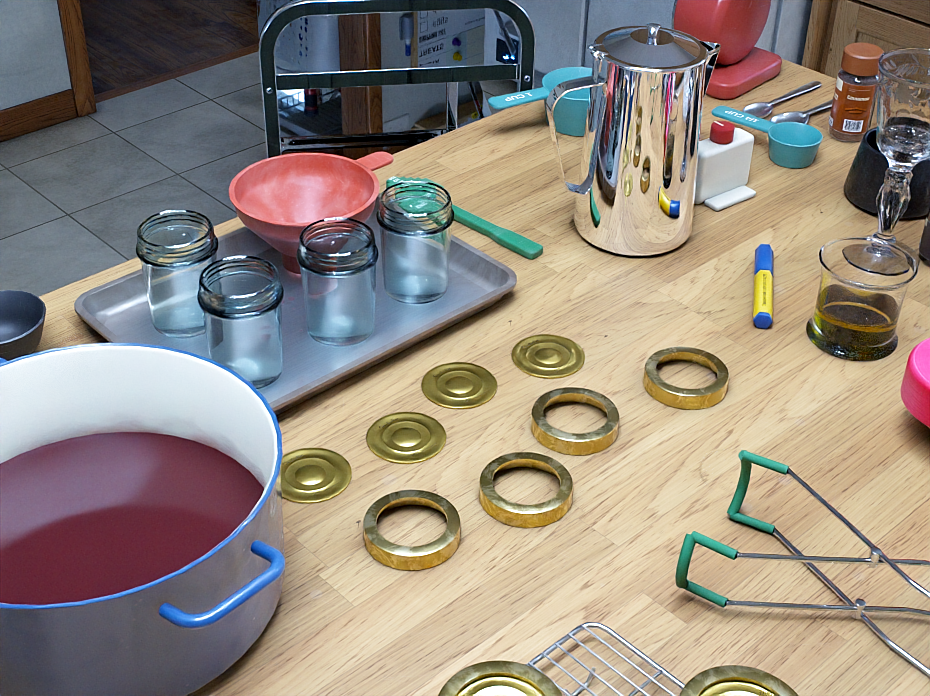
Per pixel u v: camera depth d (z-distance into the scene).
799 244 1.356
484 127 1.559
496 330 1.224
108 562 0.912
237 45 4.007
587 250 1.340
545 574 0.974
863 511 1.034
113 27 4.102
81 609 0.779
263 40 2.124
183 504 0.960
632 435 1.105
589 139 1.296
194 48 3.984
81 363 0.985
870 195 1.395
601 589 0.963
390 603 0.948
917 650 0.921
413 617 0.938
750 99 1.632
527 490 1.048
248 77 3.824
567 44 3.515
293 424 1.109
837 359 1.196
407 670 0.899
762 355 1.199
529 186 1.445
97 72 3.835
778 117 1.575
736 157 1.414
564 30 3.503
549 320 1.239
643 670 0.902
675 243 1.330
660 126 1.248
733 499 1.020
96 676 0.816
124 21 4.142
